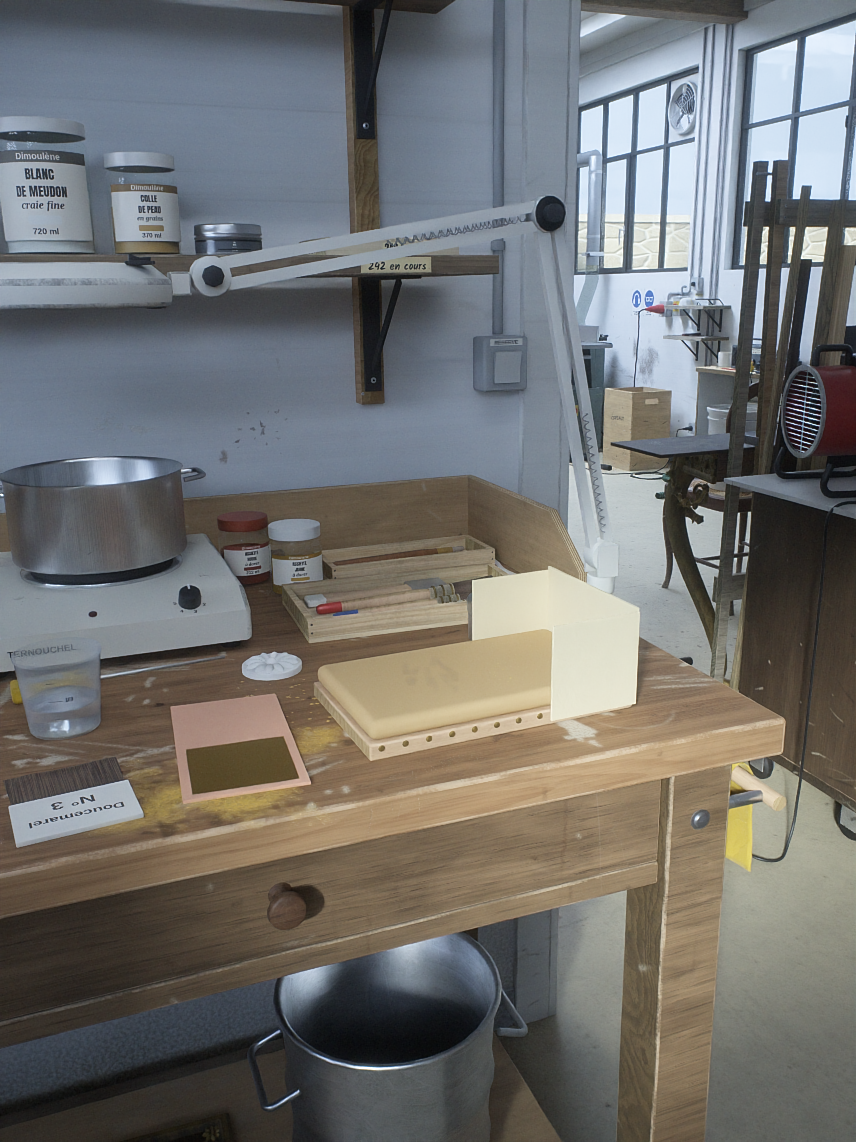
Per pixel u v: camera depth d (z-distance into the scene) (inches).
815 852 91.14
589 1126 61.81
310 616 42.44
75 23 46.02
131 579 42.38
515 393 58.55
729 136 250.43
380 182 52.73
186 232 49.93
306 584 47.27
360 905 31.89
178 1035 61.19
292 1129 53.06
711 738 33.25
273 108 49.94
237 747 32.30
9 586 42.18
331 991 50.81
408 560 51.33
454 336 56.33
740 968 75.84
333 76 50.58
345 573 50.20
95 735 33.63
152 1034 60.53
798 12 224.48
